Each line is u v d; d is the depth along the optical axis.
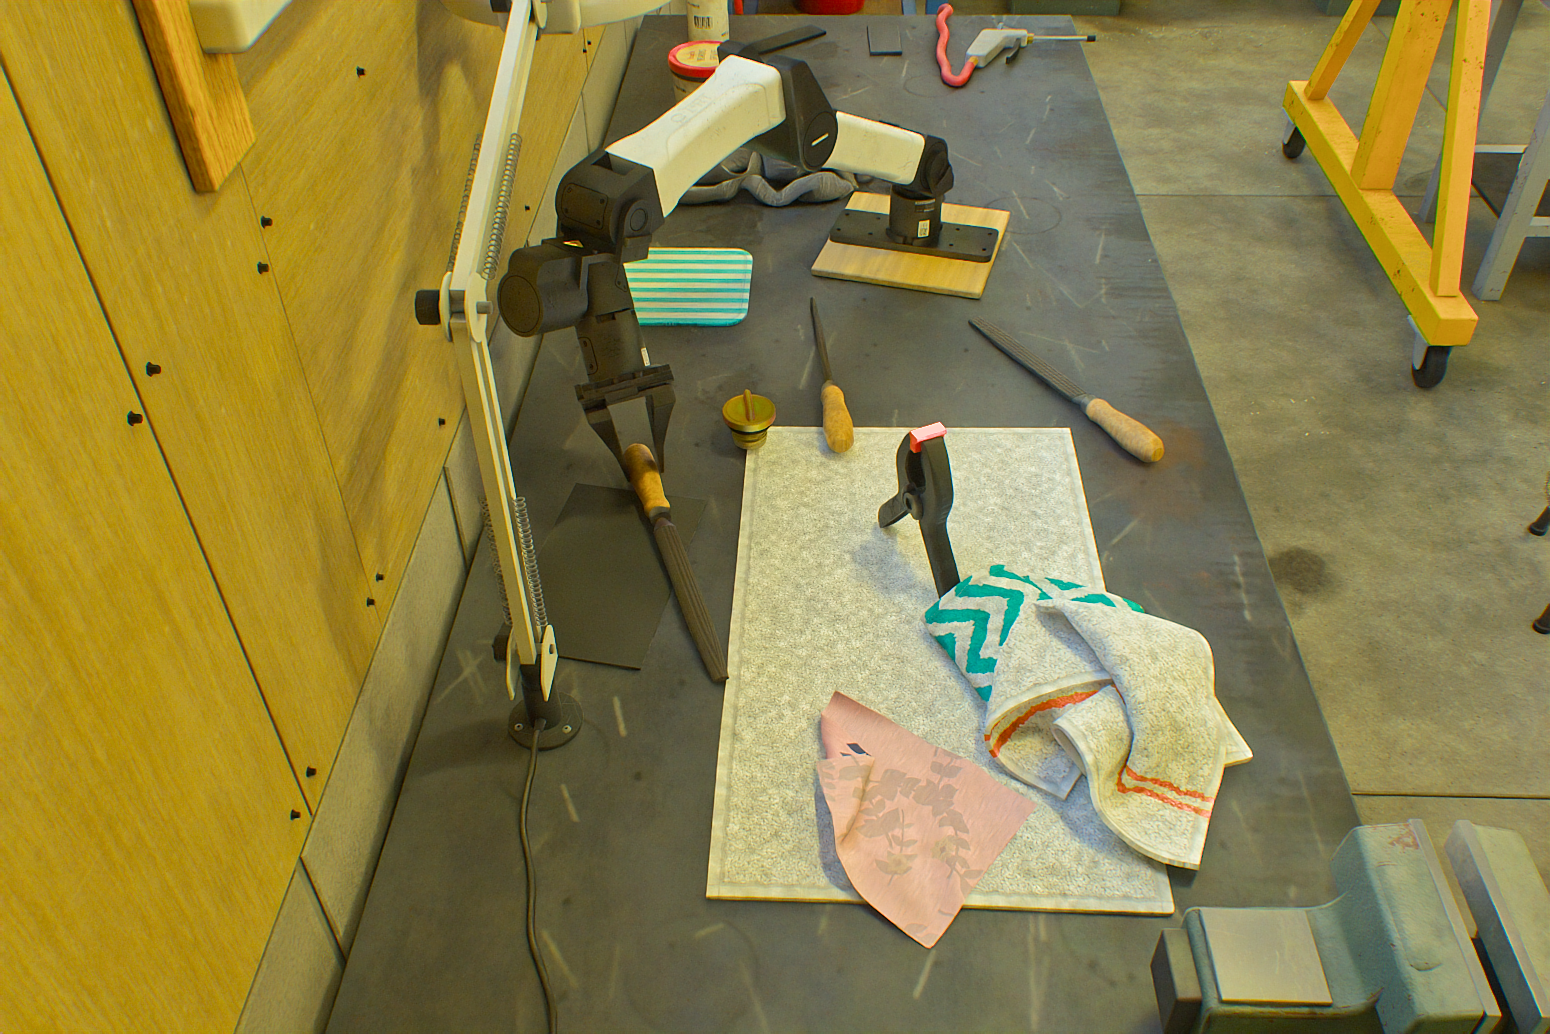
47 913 0.559
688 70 1.831
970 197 1.699
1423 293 2.824
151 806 0.645
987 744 0.988
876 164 1.415
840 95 1.948
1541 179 2.955
